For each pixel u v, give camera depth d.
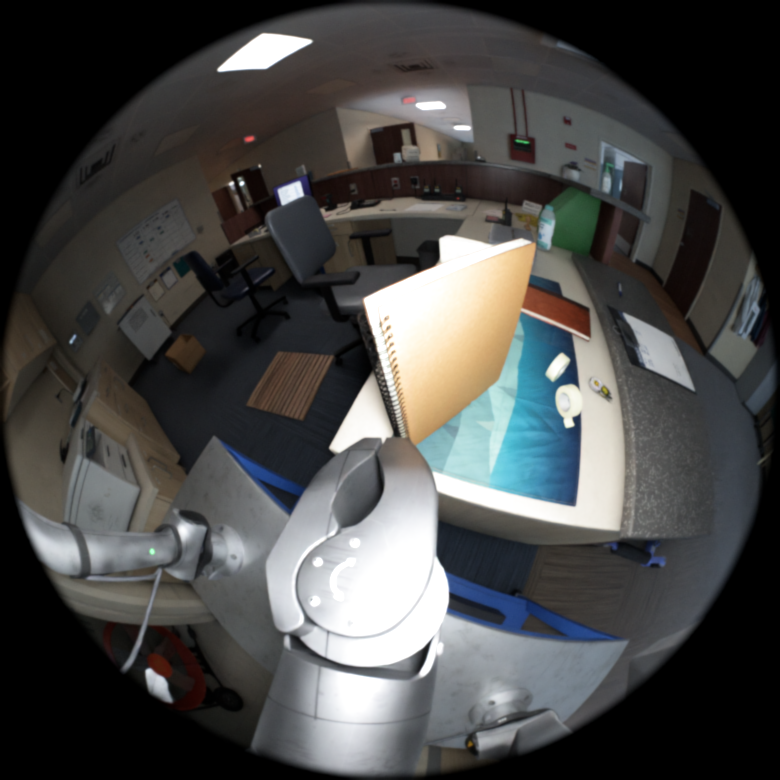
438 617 0.053
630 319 0.393
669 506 0.149
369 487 0.132
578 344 0.420
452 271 0.160
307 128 2.434
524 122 1.389
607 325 0.400
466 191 1.366
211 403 1.524
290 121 2.084
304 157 3.103
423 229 1.818
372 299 0.150
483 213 1.073
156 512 0.546
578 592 0.521
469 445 0.343
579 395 0.296
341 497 0.105
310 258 1.029
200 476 0.388
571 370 0.385
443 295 0.170
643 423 0.251
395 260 2.198
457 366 0.262
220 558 0.251
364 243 1.221
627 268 2.005
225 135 1.423
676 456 0.187
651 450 0.220
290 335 1.806
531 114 1.186
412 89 1.491
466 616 0.227
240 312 2.302
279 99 1.051
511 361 0.421
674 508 0.140
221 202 4.093
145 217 1.380
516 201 1.249
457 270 0.160
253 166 3.201
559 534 0.354
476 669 0.139
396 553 0.070
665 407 0.247
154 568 0.452
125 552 0.077
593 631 0.142
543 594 0.584
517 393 0.379
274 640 0.190
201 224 2.404
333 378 1.453
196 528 0.220
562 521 0.243
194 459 1.243
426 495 0.094
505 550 0.761
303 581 0.059
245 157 3.079
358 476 0.121
